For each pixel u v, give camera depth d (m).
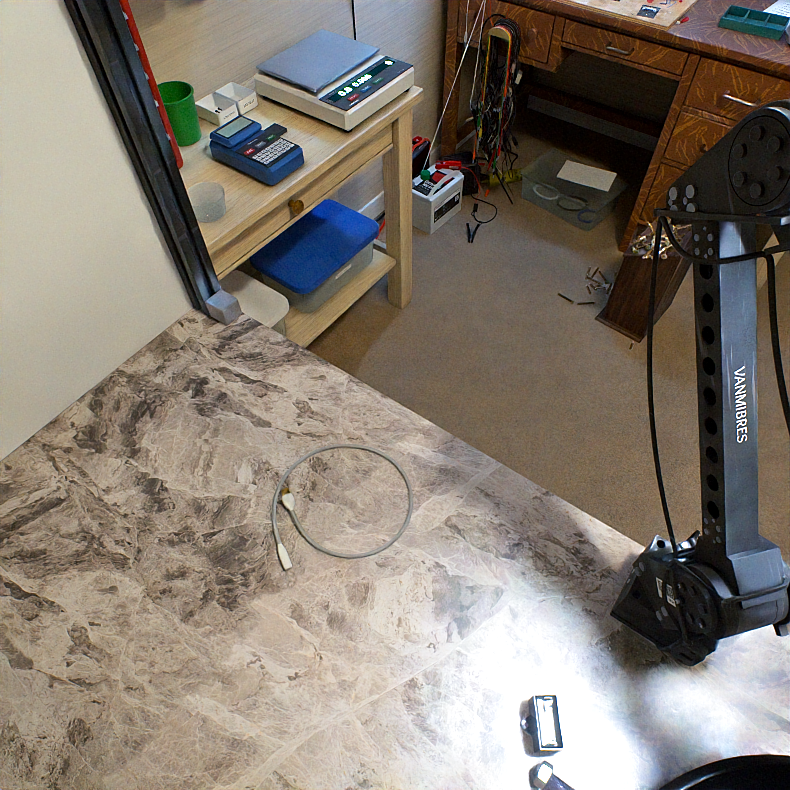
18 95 0.638
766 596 0.528
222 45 1.439
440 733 0.632
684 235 1.698
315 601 0.715
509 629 0.692
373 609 0.708
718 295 0.471
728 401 0.494
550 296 2.076
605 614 0.700
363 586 0.725
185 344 0.958
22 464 0.834
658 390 1.832
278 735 0.634
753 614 0.530
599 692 0.652
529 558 0.741
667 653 0.673
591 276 2.120
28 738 0.637
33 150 0.677
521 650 0.678
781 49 1.550
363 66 1.434
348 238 1.753
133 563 0.747
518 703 0.647
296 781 0.609
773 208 0.372
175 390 0.905
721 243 0.458
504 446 1.727
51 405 0.864
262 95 1.477
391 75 1.404
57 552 0.758
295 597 0.719
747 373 0.490
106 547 0.760
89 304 0.835
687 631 0.624
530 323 2.004
